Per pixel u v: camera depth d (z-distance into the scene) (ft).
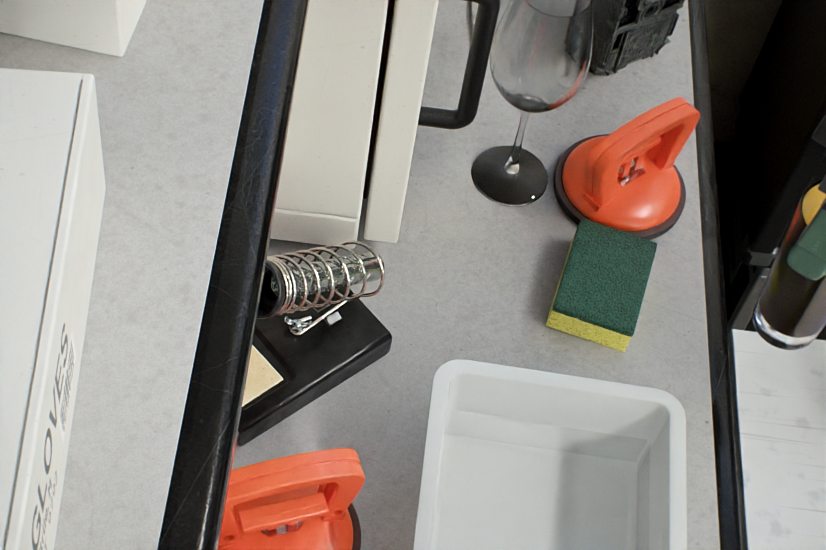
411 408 3.720
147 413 1.764
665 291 4.034
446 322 3.891
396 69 3.367
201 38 2.145
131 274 1.882
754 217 6.438
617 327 3.819
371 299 3.908
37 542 1.518
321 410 3.688
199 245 1.921
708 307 4.018
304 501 3.327
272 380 3.635
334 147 3.602
